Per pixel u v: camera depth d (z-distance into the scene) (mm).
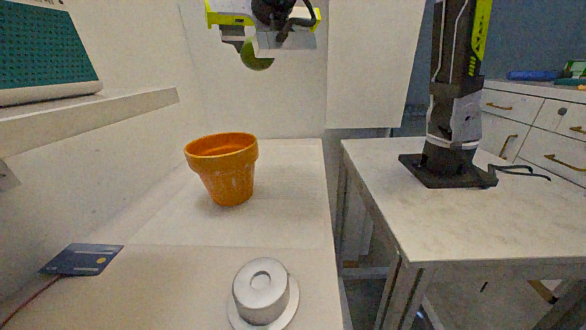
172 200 459
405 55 603
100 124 147
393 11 557
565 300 374
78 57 166
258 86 727
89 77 174
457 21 315
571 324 367
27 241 296
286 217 395
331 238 345
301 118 770
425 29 3749
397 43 591
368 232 1047
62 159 337
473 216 341
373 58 612
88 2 377
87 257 322
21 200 290
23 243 291
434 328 762
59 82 155
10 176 276
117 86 433
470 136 404
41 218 311
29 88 141
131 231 378
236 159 364
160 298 267
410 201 382
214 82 731
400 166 505
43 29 146
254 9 300
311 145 722
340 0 554
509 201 371
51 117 120
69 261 314
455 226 323
